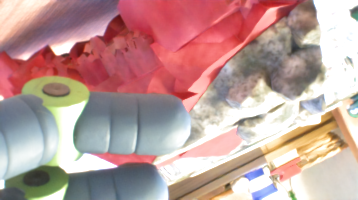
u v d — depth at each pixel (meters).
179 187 2.639
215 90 0.245
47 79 0.186
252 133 0.264
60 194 0.181
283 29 0.237
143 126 0.183
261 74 0.241
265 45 0.239
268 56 0.240
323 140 2.502
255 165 2.303
